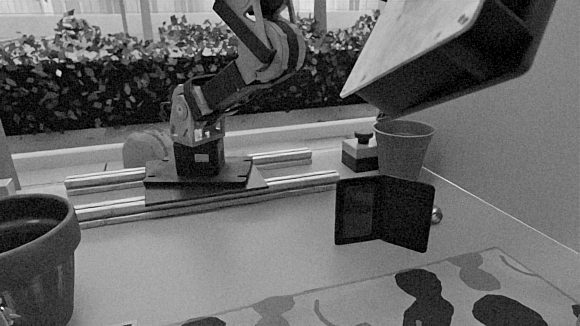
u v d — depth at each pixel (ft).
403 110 0.825
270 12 1.789
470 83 0.667
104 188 2.450
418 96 0.772
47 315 1.289
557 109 1.775
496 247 1.824
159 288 1.587
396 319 1.406
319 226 2.028
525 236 1.913
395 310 1.449
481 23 0.587
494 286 1.566
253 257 1.779
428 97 0.764
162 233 1.984
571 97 1.708
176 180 2.235
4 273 1.107
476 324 1.379
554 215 1.859
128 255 1.807
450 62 0.671
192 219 2.114
